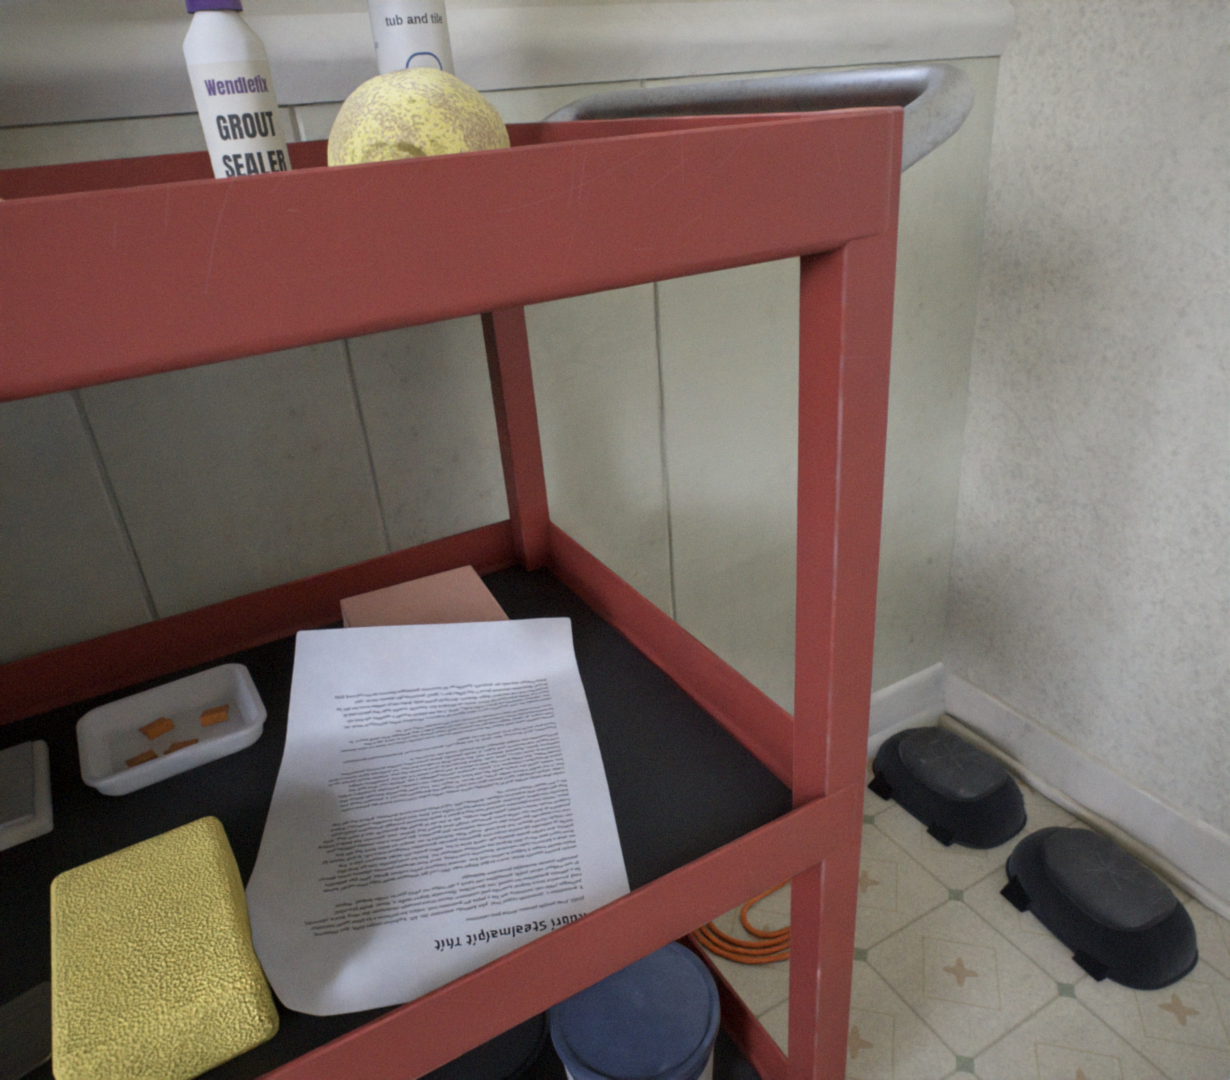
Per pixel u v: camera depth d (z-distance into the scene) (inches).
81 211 8.82
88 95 23.59
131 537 28.41
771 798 21.11
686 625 41.65
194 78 15.79
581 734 23.73
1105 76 35.06
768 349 38.23
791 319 38.26
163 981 15.73
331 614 30.19
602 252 11.73
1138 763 42.63
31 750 23.95
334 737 24.22
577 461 35.56
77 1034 14.91
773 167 12.54
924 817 46.00
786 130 12.42
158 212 9.15
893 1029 36.25
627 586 27.34
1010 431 43.92
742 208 12.53
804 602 17.37
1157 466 37.69
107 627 29.03
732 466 39.57
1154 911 37.32
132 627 27.22
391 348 30.34
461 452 32.98
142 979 15.80
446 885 19.41
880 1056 35.28
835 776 18.55
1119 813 43.75
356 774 22.92
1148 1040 34.99
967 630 50.31
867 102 17.05
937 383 44.15
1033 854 41.22
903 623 49.74
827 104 17.97
